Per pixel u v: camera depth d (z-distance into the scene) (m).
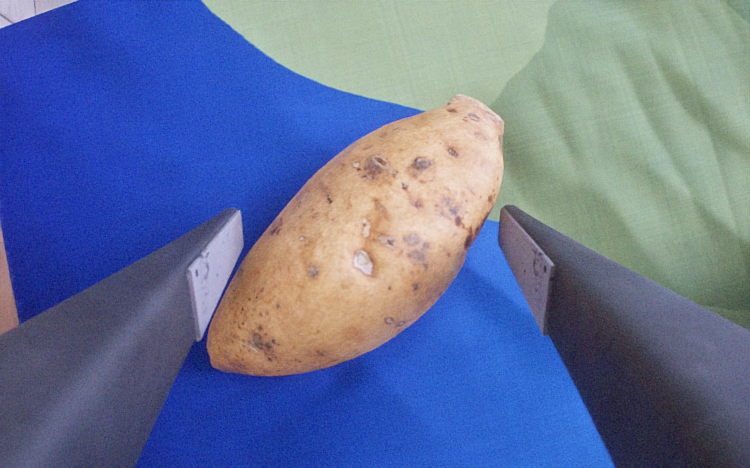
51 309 0.100
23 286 0.201
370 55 0.207
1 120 0.205
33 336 0.089
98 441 0.078
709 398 0.071
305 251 0.153
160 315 0.107
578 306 0.111
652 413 0.078
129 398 0.090
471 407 0.198
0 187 0.204
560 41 0.207
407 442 0.197
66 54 0.207
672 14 0.208
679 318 0.095
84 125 0.205
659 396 0.077
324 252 0.151
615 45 0.207
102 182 0.204
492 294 0.201
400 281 0.154
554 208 0.203
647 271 0.201
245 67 0.206
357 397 0.198
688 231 0.202
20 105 0.206
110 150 0.204
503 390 0.198
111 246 0.202
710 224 0.202
